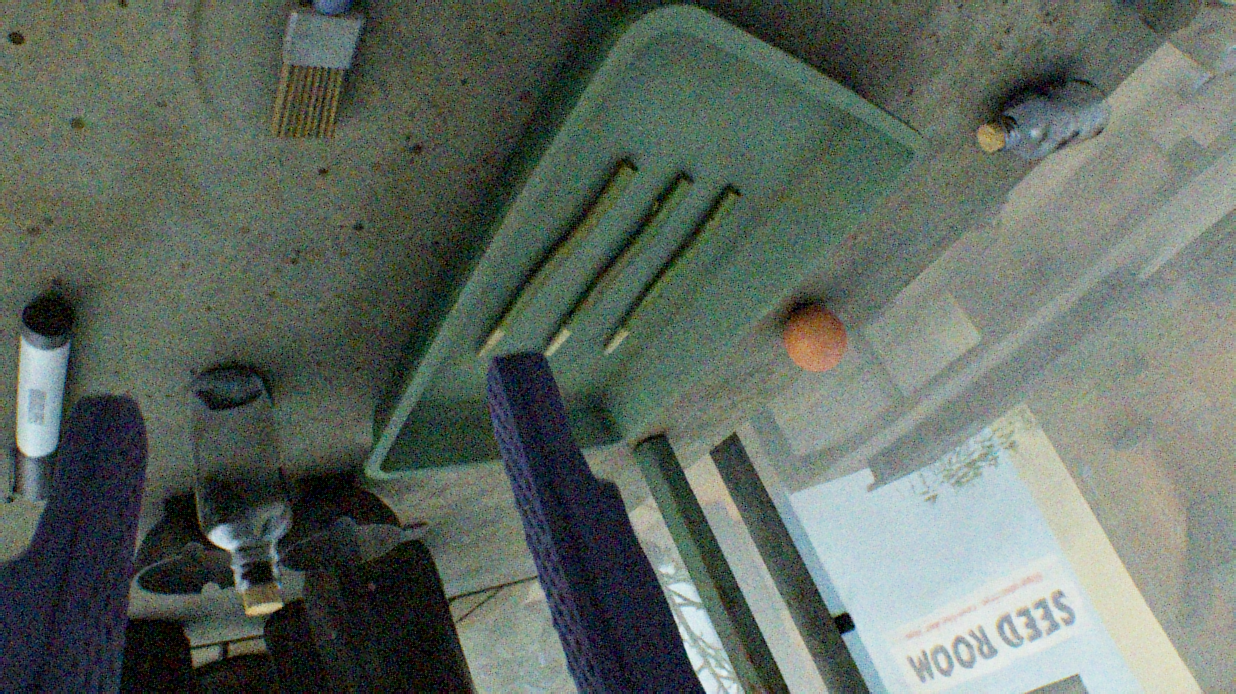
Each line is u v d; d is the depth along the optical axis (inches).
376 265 9.29
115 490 3.50
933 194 14.96
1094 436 17.90
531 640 43.89
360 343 10.69
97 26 4.64
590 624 3.46
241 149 6.60
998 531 20.36
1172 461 15.85
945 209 16.02
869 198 11.02
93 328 7.52
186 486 12.02
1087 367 18.18
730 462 28.44
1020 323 20.09
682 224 11.45
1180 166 15.60
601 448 15.99
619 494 4.19
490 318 11.45
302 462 13.28
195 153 6.32
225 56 5.59
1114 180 17.29
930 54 10.20
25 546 11.09
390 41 6.39
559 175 9.13
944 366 22.36
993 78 11.58
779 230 12.40
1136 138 16.61
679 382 14.67
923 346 23.05
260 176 7.04
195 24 5.14
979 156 14.26
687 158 9.95
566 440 4.47
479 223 8.82
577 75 7.04
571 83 7.13
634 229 10.99
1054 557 18.65
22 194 5.50
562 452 4.36
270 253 8.13
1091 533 17.72
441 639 17.87
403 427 12.89
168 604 17.35
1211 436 15.00
